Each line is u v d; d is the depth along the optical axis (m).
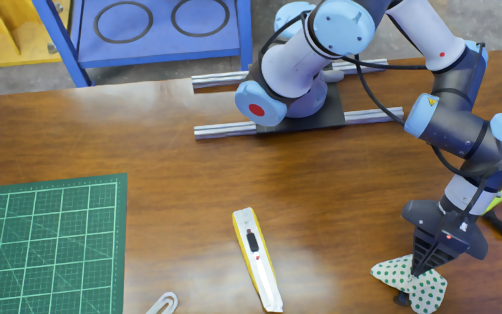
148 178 0.943
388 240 0.878
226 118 1.016
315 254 0.865
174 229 0.889
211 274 0.846
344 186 0.934
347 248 0.870
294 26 0.830
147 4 2.085
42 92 1.050
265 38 2.230
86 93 1.049
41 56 2.139
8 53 2.148
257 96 0.774
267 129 0.970
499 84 1.063
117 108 1.029
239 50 1.970
